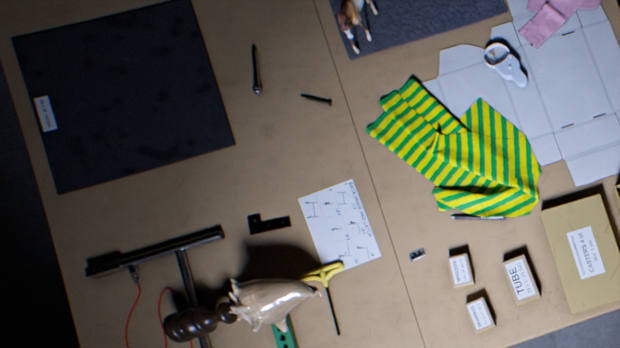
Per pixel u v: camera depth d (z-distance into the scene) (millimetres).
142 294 1360
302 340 1346
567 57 1454
